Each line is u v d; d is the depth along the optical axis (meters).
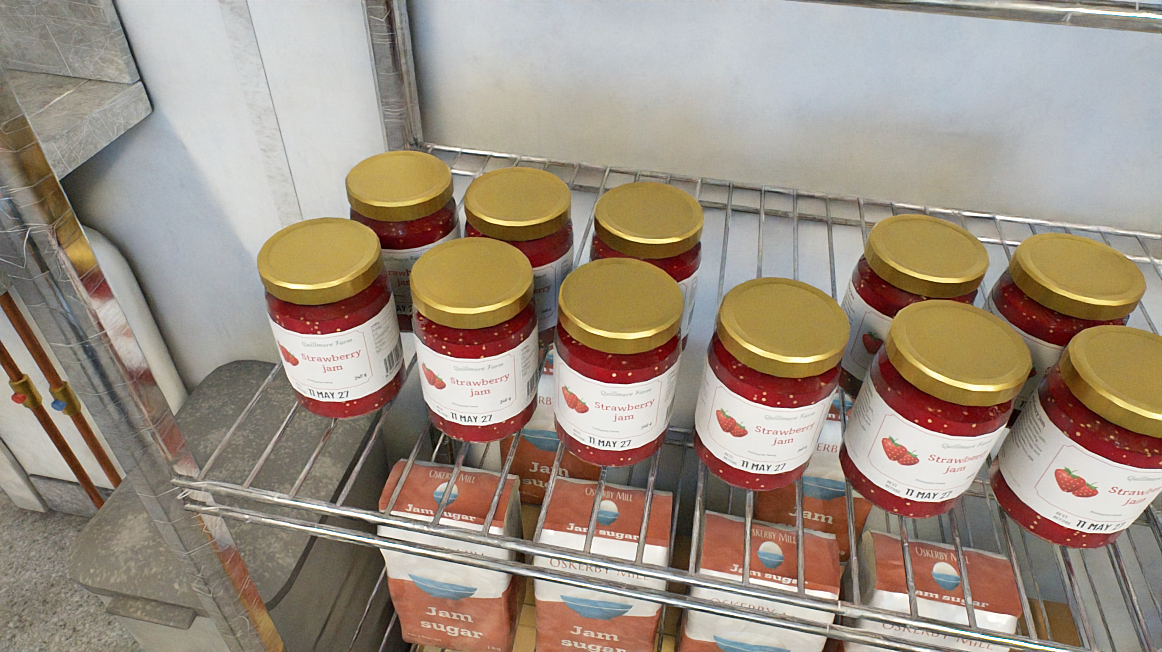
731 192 0.680
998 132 0.640
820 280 0.769
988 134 0.642
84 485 1.198
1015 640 0.380
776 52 0.633
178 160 0.832
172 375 1.041
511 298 0.398
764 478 0.427
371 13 0.632
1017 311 0.437
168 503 0.447
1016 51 0.597
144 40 0.743
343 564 0.862
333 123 0.762
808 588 0.558
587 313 0.391
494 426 0.448
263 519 0.448
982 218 0.667
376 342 0.443
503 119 0.722
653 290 0.406
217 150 0.813
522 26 0.661
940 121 0.643
